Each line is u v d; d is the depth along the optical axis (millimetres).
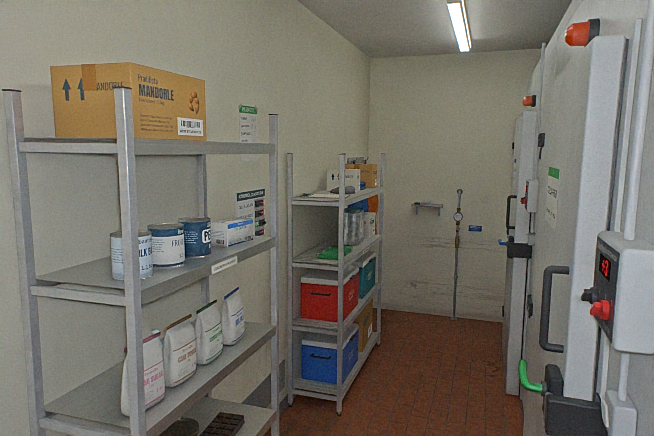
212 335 1773
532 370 2064
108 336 1741
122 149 1217
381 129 5234
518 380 3533
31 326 1395
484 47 4617
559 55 2510
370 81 5204
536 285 2066
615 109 1179
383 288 5459
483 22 3731
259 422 2114
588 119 1200
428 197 5172
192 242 1673
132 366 1297
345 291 3354
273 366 2190
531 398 2056
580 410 1225
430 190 5156
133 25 1782
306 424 3175
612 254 959
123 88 1196
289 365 3339
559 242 1496
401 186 5246
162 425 1417
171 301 2078
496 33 4075
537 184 3000
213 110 2312
